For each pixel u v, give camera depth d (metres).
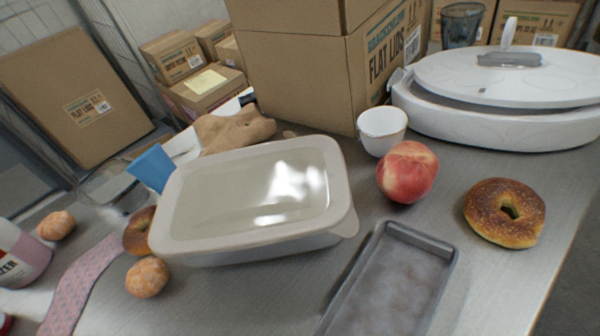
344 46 0.456
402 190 0.412
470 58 0.520
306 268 0.419
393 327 0.341
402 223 0.402
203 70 2.100
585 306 1.071
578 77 0.431
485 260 0.375
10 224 0.484
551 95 0.422
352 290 0.379
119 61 2.149
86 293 0.465
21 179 2.104
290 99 0.619
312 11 0.448
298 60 0.532
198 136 0.684
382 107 0.527
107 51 2.040
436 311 0.347
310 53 0.505
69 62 1.845
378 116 0.537
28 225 2.072
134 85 2.183
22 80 1.732
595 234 1.234
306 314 0.376
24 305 0.479
